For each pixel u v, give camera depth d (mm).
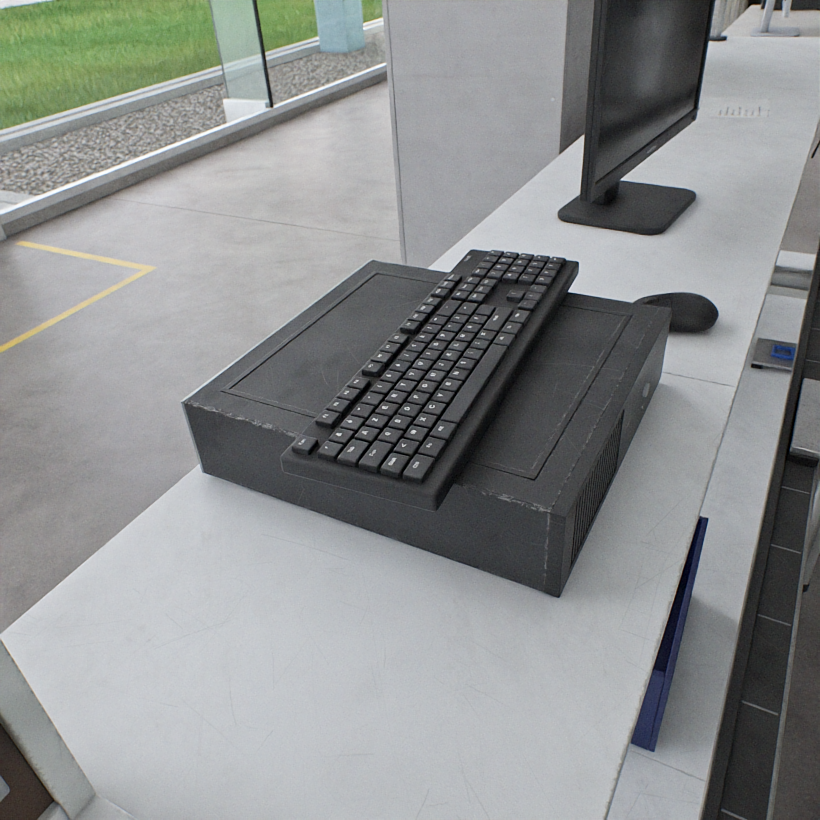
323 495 655
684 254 1107
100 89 8255
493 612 576
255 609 594
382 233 3953
